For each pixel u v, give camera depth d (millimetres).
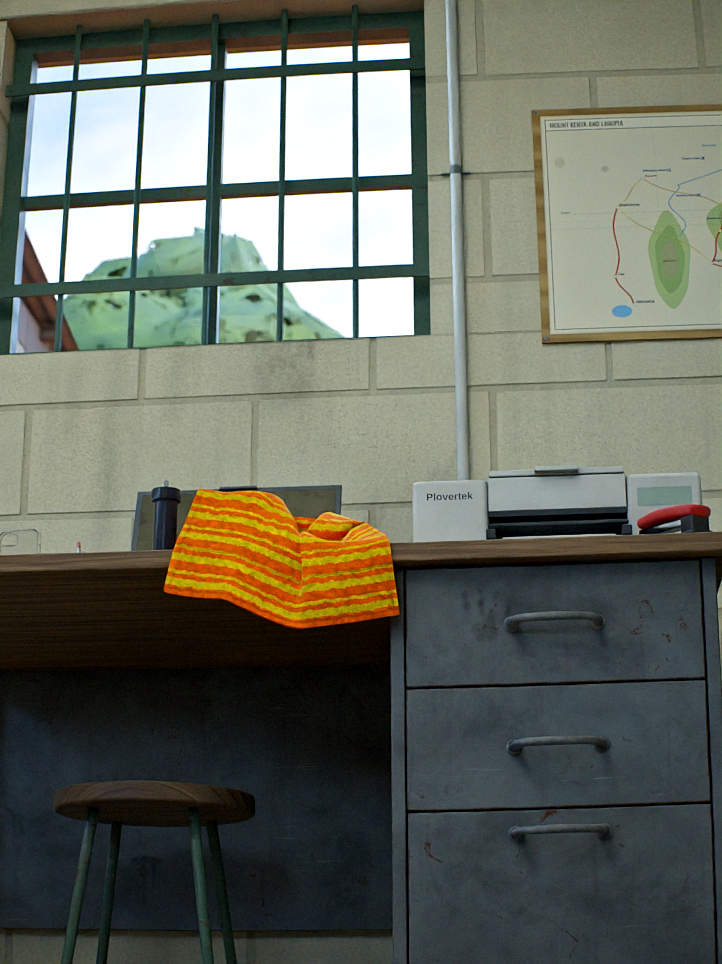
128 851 2932
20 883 2932
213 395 3195
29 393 3229
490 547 2388
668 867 2270
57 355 3246
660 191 3220
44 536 3146
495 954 2258
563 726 2337
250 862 2909
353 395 3172
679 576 2381
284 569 2404
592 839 2290
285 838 2915
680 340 3142
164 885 2910
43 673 3035
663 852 2276
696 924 2244
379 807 2916
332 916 2870
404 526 3090
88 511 3153
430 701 2364
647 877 2269
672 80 3294
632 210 3214
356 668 2988
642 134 3257
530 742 2293
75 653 2911
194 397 3200
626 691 2343
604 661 2357
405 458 3126
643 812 2294
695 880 2261
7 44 3482
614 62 3317
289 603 2391
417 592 2409
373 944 2887
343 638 2812
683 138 3247
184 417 3188
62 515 3158
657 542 2368
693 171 3226
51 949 2932
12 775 2988
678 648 2353
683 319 3144
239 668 3006
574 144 3264
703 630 2382
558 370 3147
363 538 2437
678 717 2326
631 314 3156
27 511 3164
